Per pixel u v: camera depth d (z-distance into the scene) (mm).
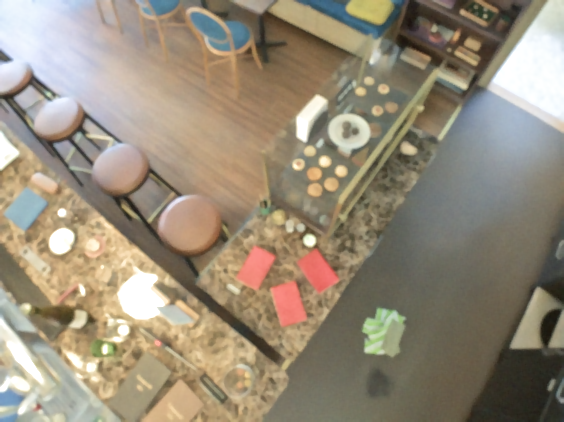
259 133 2940
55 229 1380
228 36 2439
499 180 2747
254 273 1540
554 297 2267
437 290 2414
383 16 2750
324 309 1491
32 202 1418
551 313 2223
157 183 2689
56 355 1417
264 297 1514
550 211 2636
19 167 1501
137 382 1148
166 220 1834
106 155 1998
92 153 2889
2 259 1327
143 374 1158
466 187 2725
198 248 1776
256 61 3105
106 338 1214
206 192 2730
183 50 3341
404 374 2204
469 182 2742
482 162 2814
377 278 2454
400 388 2171
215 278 1548
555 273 2160
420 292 2411
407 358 2242
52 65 3318
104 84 3192
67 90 3177
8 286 1277
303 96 3090
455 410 2110
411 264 2490
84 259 1330
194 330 1226
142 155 2000
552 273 2195
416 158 1759
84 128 2899
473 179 2753
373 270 2477
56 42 3452
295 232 1629
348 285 2438
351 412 2122
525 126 2957
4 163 1467
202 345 1205
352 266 1563
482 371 2197
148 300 1268
